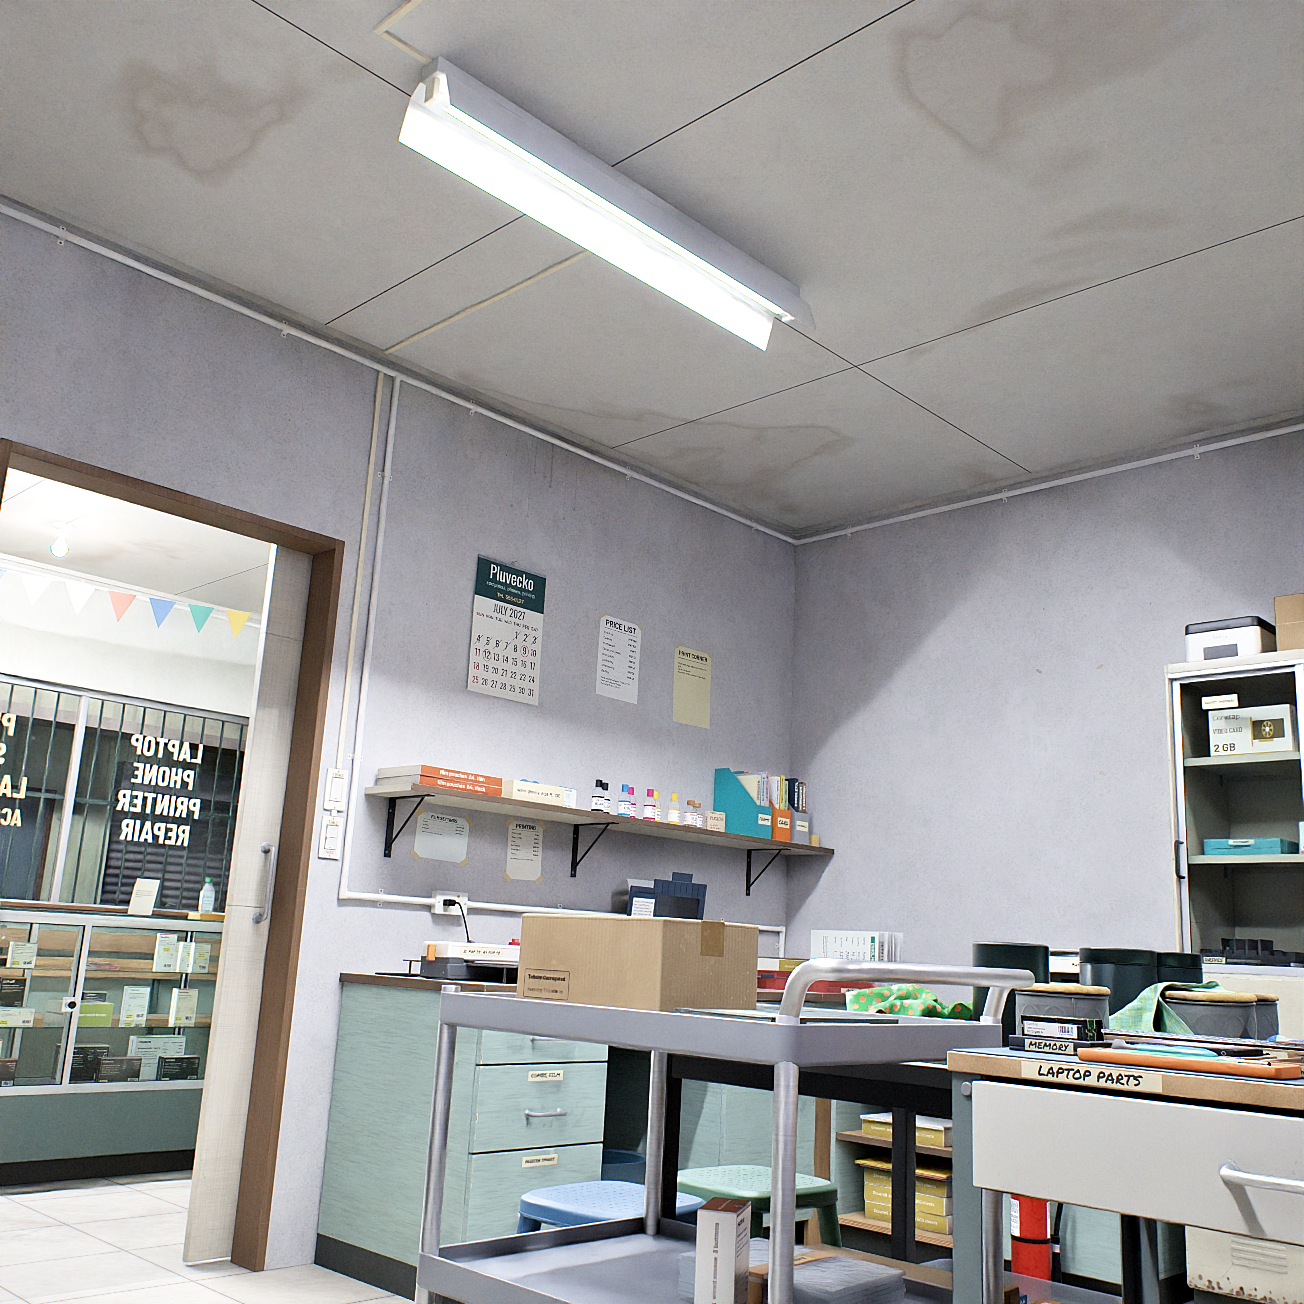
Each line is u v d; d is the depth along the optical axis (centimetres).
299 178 317.2
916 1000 193.4
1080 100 274.3
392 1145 339.2
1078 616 456.0
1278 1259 330.5
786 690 538.1
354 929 375.6
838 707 522.0
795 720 536.2
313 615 387.7
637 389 425.8
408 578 405.0
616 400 435.1
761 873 500.4
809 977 130.3
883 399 423.7
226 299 368.5
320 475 386.3
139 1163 468.6
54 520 595.8
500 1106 324.6
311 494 383.2
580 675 453.6
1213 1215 102.7
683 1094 396.3
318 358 390.9
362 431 399.3
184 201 329.8
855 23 255.3
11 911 444.0
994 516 488.5
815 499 518.1
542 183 301.6
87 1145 452.6
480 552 427.5
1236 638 379.4
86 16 264.6
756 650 526.9
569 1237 181.0
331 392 392.8
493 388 430.7
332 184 319.0
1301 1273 326.3
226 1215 351.1
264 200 327.5
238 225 339.7
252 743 374.0
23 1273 327.8
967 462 472.4
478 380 425.2
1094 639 450.0
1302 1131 99.5
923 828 482.9
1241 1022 174.0
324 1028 364.6
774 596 540.1
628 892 457.5
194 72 280.1
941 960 466.6
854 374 406.8
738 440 463.3
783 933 513.5
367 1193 342.5
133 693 695.5
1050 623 463.1
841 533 536.7
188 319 361.3
